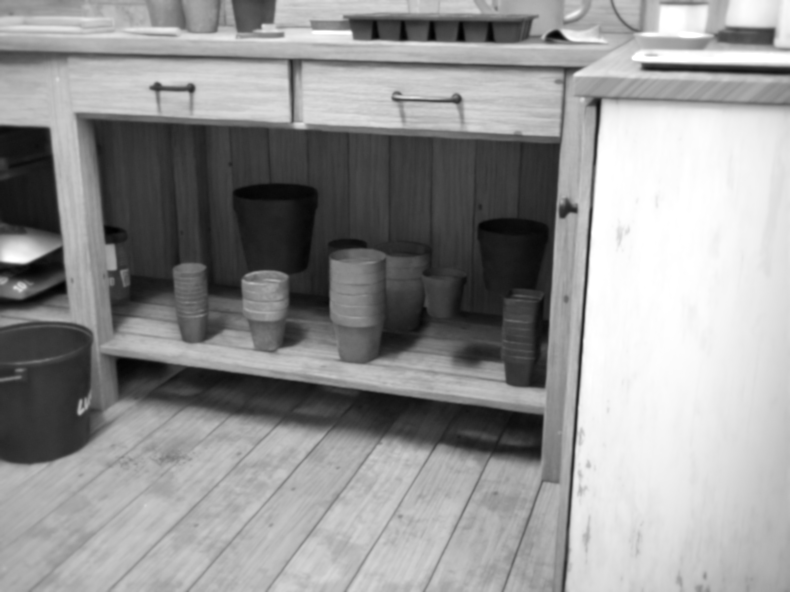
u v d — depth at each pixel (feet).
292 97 6.450
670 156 3.981
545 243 7.340
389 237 8.606
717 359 4.173
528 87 5.834
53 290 8.926
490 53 5.809
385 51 6.012
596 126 4.129
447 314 6.834
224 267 9.228
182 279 7.393
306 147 8.581
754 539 4.366
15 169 8.016
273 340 7.425
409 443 7.183
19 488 6.519
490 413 7.694
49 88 6.949
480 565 5.673
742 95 3.793
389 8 7.889
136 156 9.169
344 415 7.647
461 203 8.277
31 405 6.655
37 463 6.860
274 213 7.702
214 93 6.514
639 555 4.574
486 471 6.773
